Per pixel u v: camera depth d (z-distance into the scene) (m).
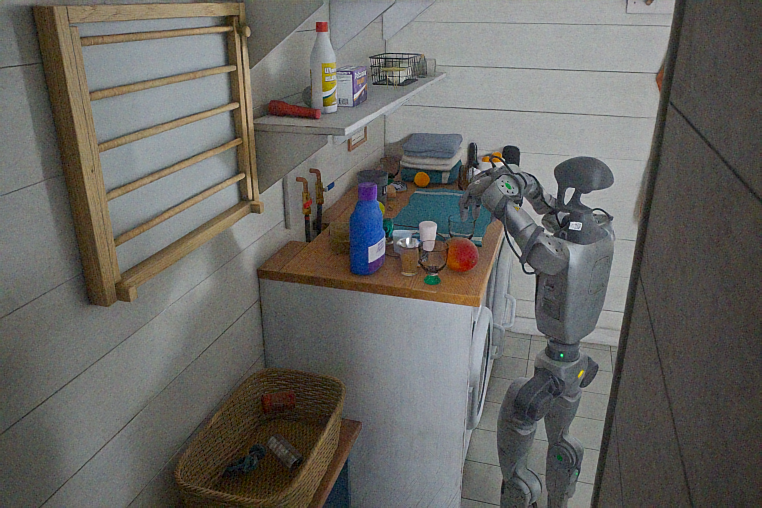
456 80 2.953
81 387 1.229
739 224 0.356
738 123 0.380
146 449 1.463
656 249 0.623
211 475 1.658
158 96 1.342
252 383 1.870
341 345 1.935
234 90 1.624
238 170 1.717
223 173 1.641
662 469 0.481
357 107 1.986
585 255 1.504
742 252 0.344
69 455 1.215
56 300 1.138
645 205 0.693
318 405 2.052
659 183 0.649
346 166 2.637
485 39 2.846
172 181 1.426
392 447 2.027
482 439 2.524
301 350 1.988
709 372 0.383
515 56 2.836
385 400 1.964
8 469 1.072
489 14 2.802
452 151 2.711
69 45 1.043
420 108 3.052
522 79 2.865
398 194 2.641
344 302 1.873
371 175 2.522
